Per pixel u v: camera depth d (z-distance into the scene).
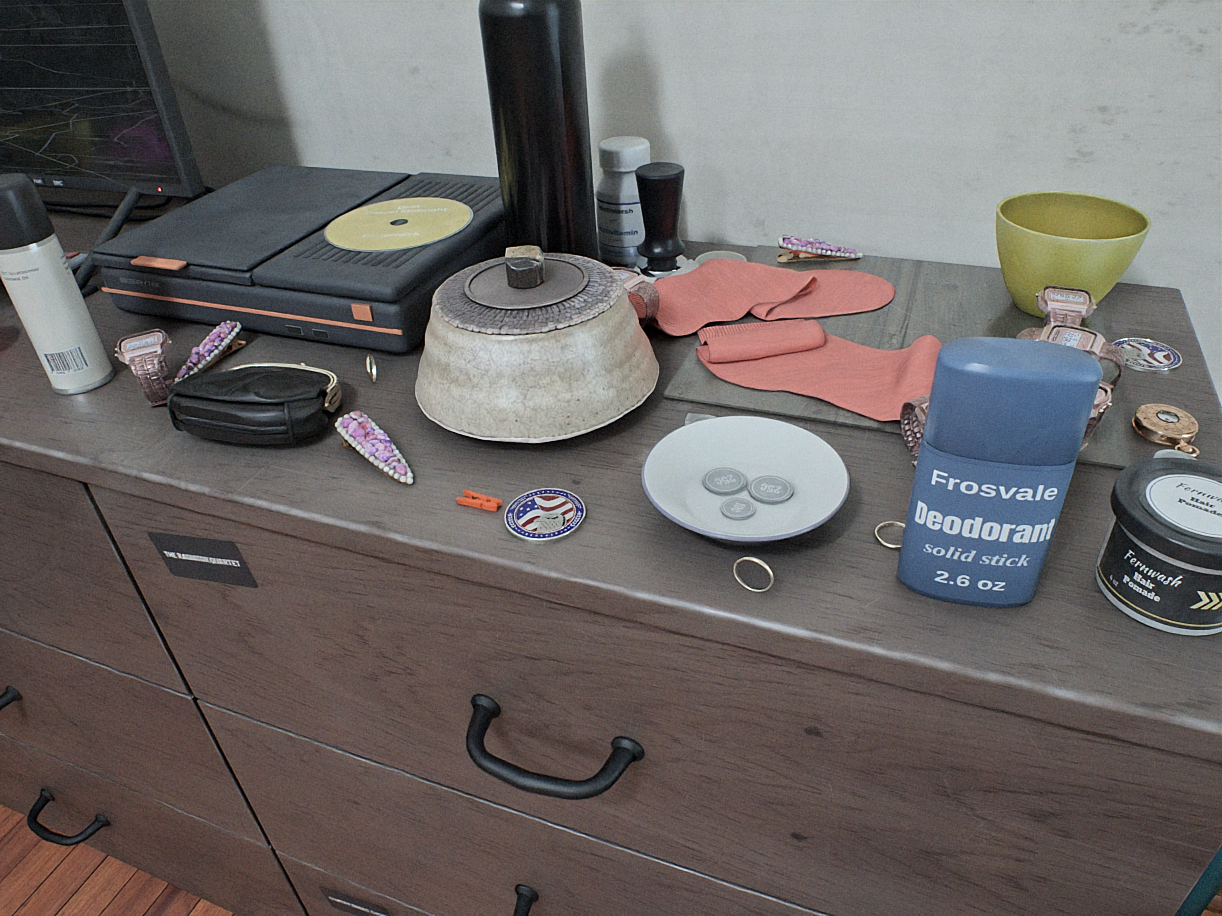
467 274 0.552
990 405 0.337
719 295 0.664
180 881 1.022
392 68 0.838
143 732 0.790
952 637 0.381
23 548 0.668
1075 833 0.411
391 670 0.560
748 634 0.402
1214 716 0.338
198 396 0.531
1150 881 0.410
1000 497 0.358
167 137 0.748
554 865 0.629
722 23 0.704
